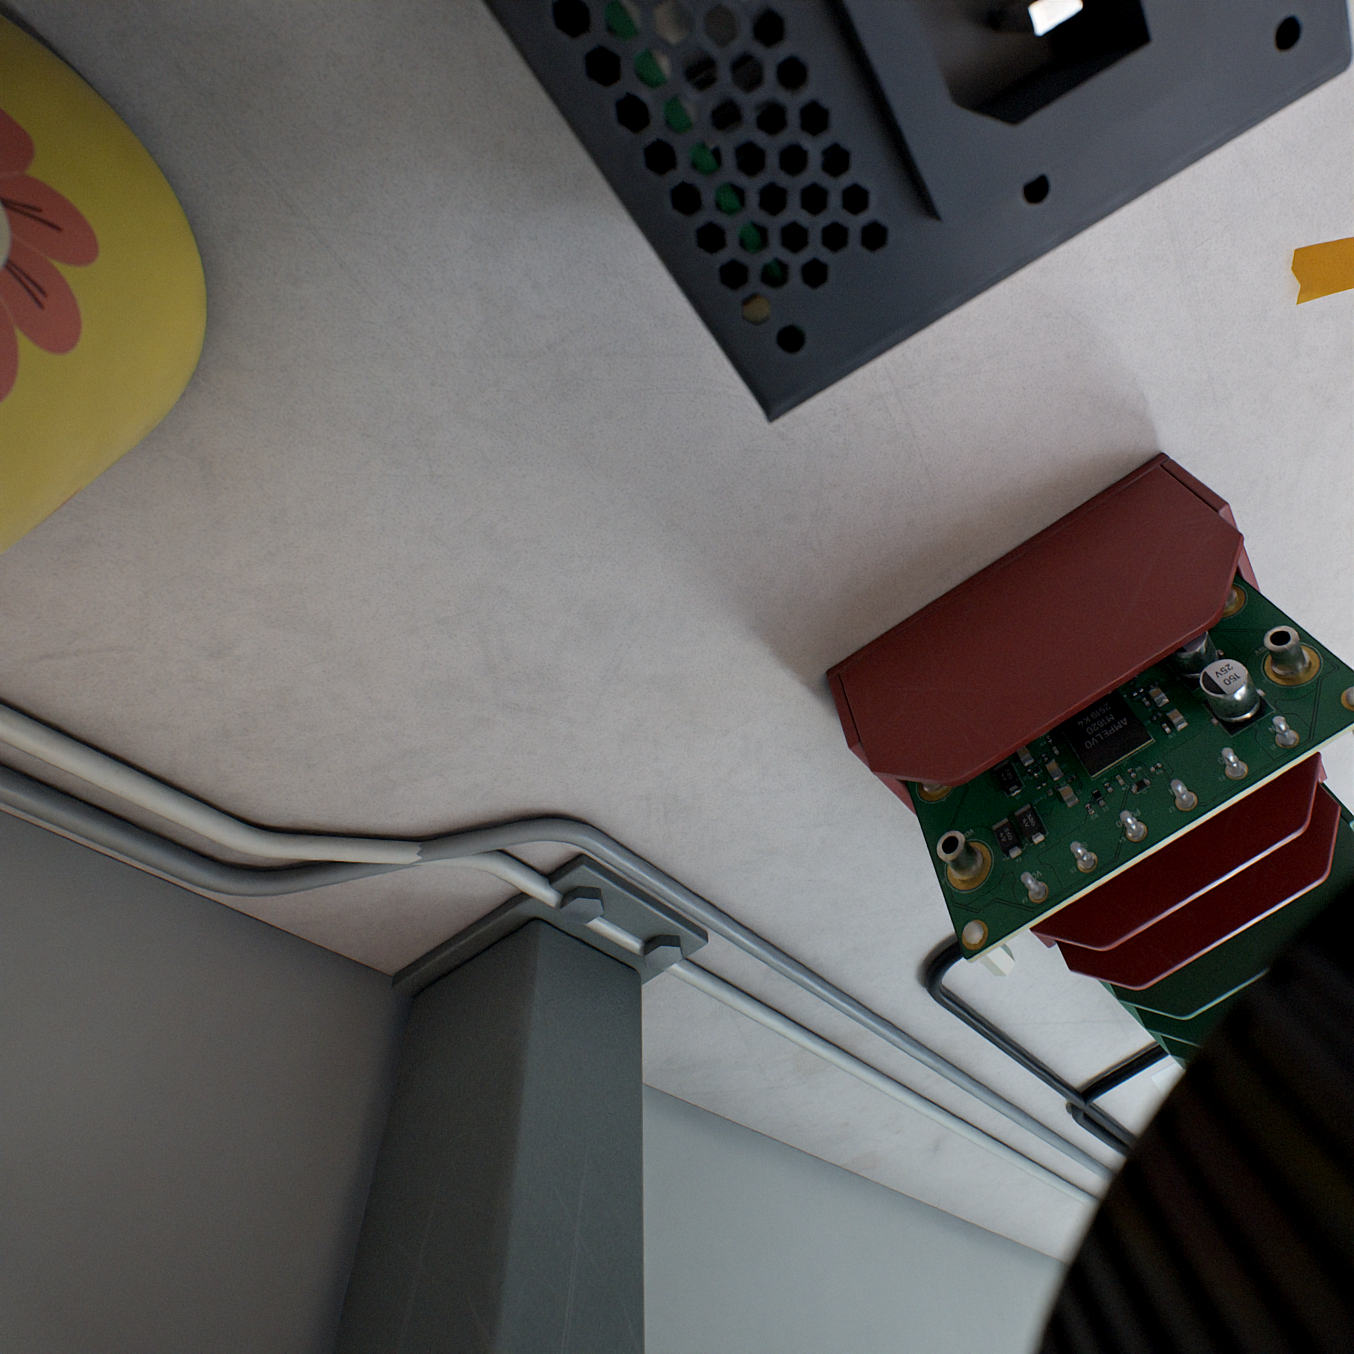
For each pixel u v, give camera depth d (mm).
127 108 129
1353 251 205
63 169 108
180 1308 168
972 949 164
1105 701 186
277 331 150
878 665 218
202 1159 185
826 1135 370
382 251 148
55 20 122
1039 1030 374
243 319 147
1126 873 248
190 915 212
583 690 209
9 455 96
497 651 197
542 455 175
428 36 134
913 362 188
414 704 198
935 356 188
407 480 170
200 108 131
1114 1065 417
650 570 197
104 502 157
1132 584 193
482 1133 194
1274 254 199
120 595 166
